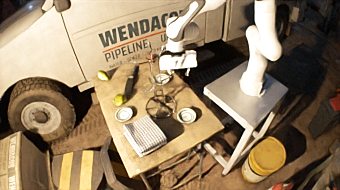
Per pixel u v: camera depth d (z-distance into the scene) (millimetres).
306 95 2014
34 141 1614
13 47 976
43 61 1208
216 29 1911
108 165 1130
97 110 2097
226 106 991
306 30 3514
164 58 963
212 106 2028
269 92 1025
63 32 1167
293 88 2118
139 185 1247
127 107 1000
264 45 756
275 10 638
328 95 1963
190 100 1037
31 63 1151
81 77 1500
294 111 1856
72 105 1636
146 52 1683
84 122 1980
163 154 819
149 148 788
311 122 1585
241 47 2857
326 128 1354
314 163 1347
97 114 2053
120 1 1244
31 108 1417
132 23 1422
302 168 1351
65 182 1177
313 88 2091
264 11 653
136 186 1208
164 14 1506
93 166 1289
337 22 2832
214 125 908
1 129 1919
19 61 1073
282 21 2502
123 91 1124
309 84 2149
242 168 1444
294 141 1583
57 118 1662
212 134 873
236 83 1098
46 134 1661
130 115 973
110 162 1146
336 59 2632
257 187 1331
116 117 958
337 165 583
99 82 1204
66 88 1666
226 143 1691
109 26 1339
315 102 1908
